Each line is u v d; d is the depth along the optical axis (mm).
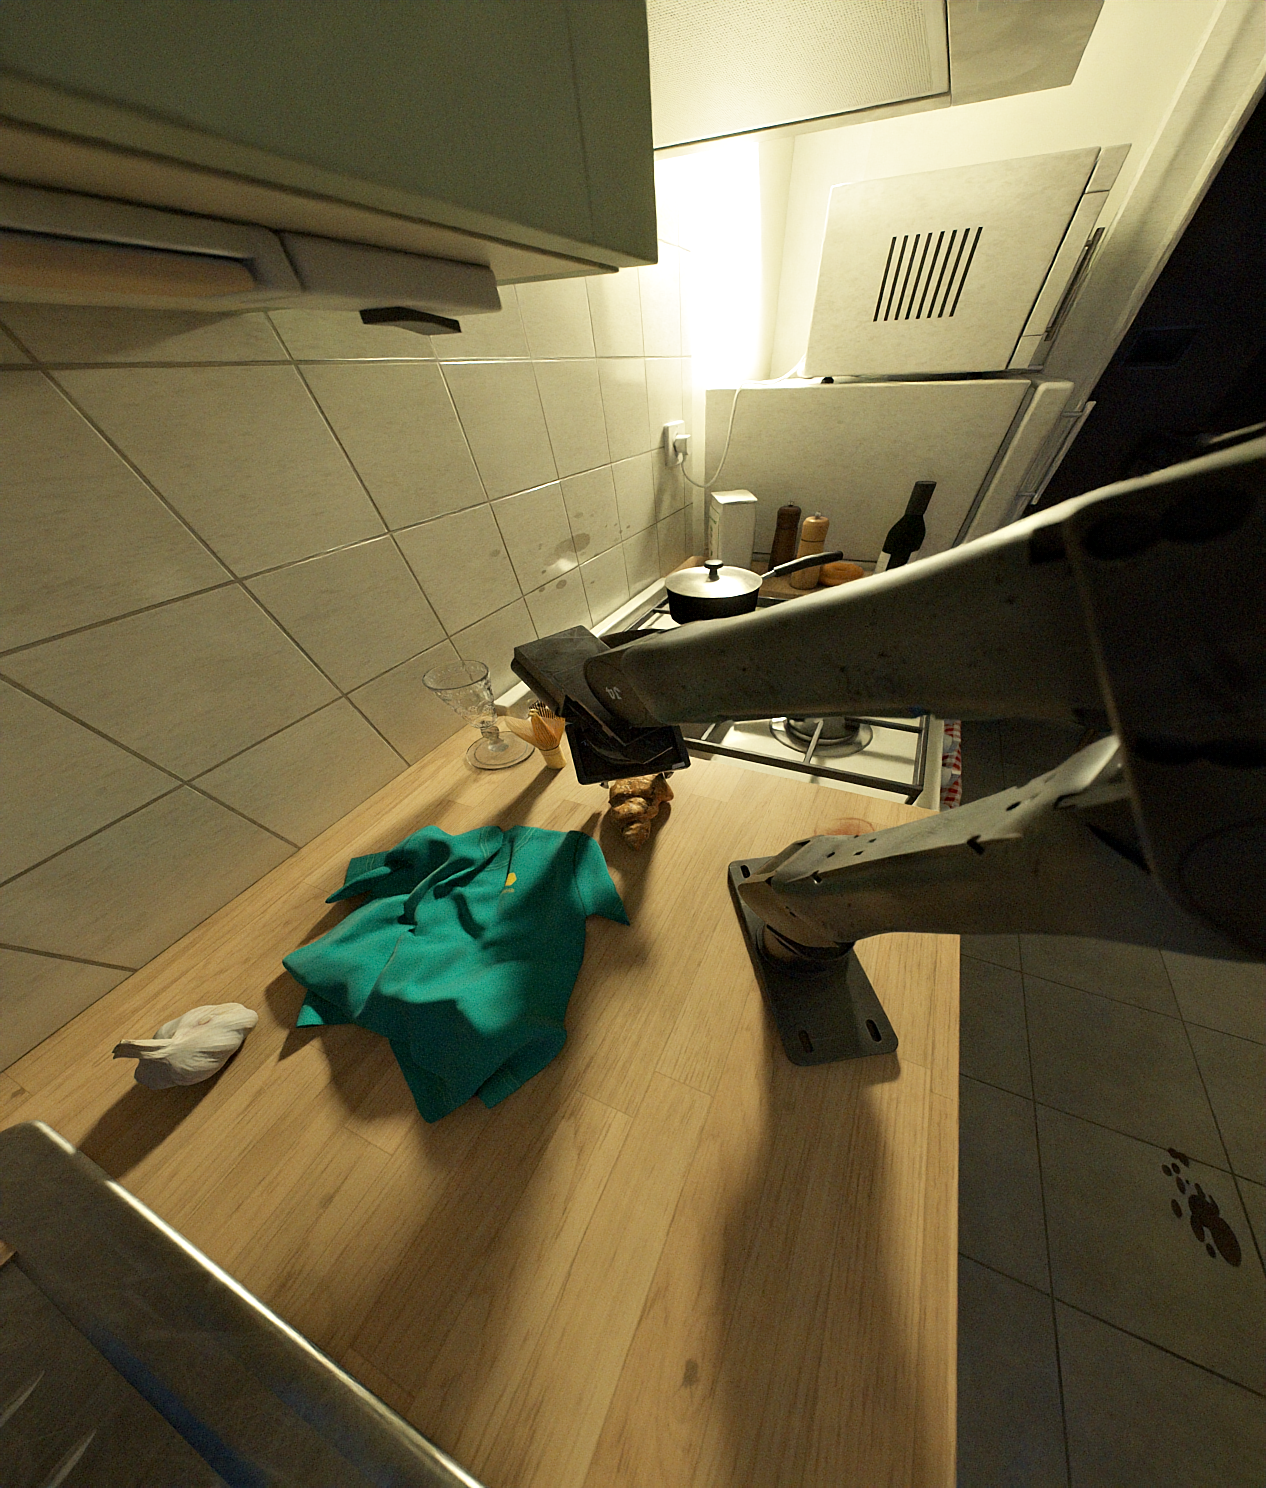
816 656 136
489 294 207
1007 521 1332
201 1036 312
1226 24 713
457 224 149
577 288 560
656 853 459
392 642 494
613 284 611
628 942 389
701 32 345
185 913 401
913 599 105
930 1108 297
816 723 637
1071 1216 788
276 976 377
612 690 266
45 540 270
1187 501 60
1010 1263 750
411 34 111
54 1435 216
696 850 460
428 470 467
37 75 72
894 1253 249
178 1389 222
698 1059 322
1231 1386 655
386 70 109
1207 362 2381
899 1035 329
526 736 521
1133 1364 671
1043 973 1096
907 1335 228
